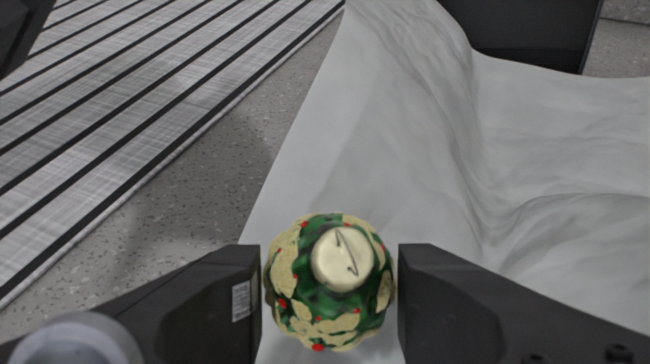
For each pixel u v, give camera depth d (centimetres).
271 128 36.3
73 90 40.0
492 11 34.6
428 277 12.4
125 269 26.7
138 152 33.9
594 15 34.3
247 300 13.0
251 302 13.2
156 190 31.4
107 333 6.8
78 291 25.6
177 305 10.7
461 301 11.3
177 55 44.4
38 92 39.8
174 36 47.3
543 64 36.5
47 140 35.0
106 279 26.2
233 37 47.0
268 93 40.0
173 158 33.6
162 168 32.8
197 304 11.4
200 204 30.4
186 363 11.0
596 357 8.4
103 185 31.3
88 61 43.7
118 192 30.8
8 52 12.1
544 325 9.6
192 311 11.2
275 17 50.4
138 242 28.1
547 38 35.3
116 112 37.6
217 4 53.1
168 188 31.5
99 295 25.4
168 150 34.0
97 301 25.1
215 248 27.7
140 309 10.5
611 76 41.5
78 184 31.4
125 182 31.5
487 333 10.4
